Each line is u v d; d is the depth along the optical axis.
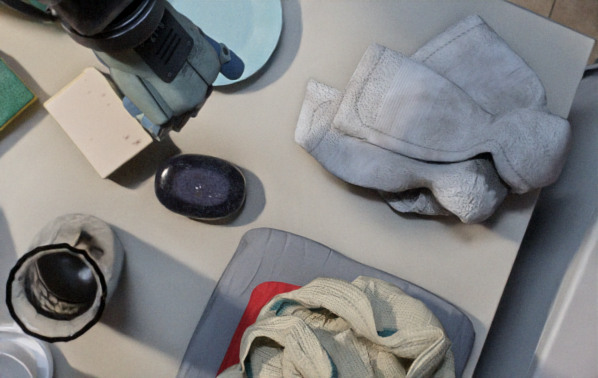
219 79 0.878
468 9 0.925
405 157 0.897
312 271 0.897
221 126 0.897
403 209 0.906
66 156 0.879
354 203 0.918
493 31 0.907
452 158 0.868
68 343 0.886
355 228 0.919
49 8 0.571
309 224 0.913
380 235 0.923
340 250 0.918
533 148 0.862
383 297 0.851
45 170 0.876
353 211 0.918
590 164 1.065
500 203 0.885
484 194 0.864
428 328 0.816
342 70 0.911
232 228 0.903
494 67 0.906
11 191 0.873
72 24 0.562
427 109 0.897
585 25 1.864
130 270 0.891
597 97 1.117
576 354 0.993
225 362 0.875
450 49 0.907
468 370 0.941
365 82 0.892
